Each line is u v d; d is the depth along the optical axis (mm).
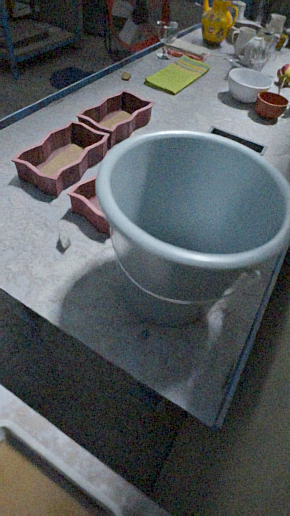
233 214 544
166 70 1282
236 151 486
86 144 890
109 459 1081
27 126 933
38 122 954
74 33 3312
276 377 487
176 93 1176
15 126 926
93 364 1285
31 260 627
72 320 555
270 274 673
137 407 1199
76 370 1262
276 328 633
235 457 472
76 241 671
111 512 330
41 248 649
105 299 589
